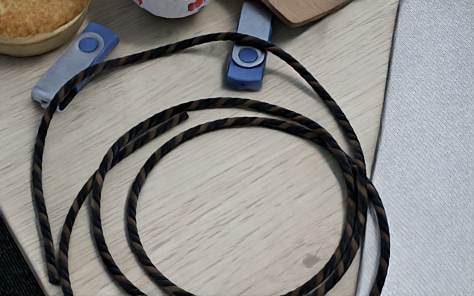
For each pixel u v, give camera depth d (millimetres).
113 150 546
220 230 529
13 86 585
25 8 572
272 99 576
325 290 503
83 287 512
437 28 596
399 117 563
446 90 570
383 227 517
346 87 579
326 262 517
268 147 557
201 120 569
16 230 532
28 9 571
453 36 592
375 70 586
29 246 526
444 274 507
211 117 570
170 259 520
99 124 568
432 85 573
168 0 573
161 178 547
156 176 548
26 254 525
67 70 574
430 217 525
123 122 569
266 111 569
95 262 520
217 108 573
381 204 525
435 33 594
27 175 550
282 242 524
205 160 553
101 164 541
